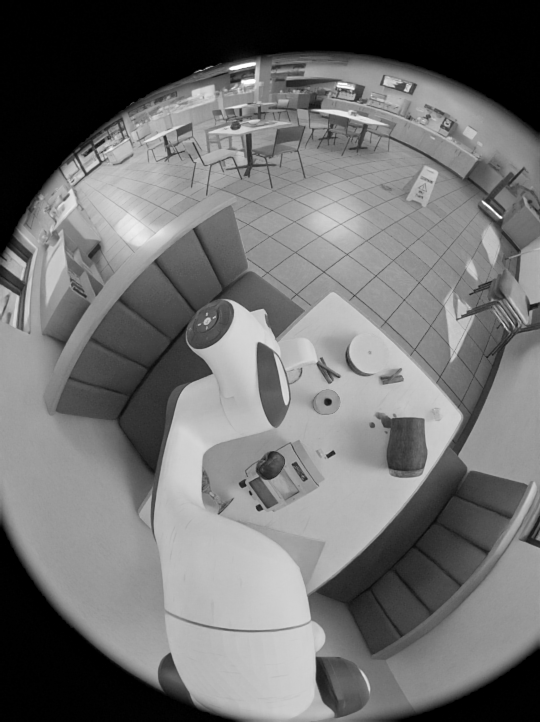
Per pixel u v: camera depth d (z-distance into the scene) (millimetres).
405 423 587
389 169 2027
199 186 1583
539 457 697
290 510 625
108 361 600
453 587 526
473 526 722
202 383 261
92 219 1334
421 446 570
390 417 700
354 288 1576
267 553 113
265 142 1879
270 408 251
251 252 1519
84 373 498
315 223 1634
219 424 250
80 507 307
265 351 264
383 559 906
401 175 2033
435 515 970
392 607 646
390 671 286
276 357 292
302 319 704
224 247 754
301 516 626
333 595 844
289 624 72
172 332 873
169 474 181
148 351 801
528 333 1331
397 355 730
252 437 641
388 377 708
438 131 1573
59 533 157
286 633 65
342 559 618
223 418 247
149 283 570
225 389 238
